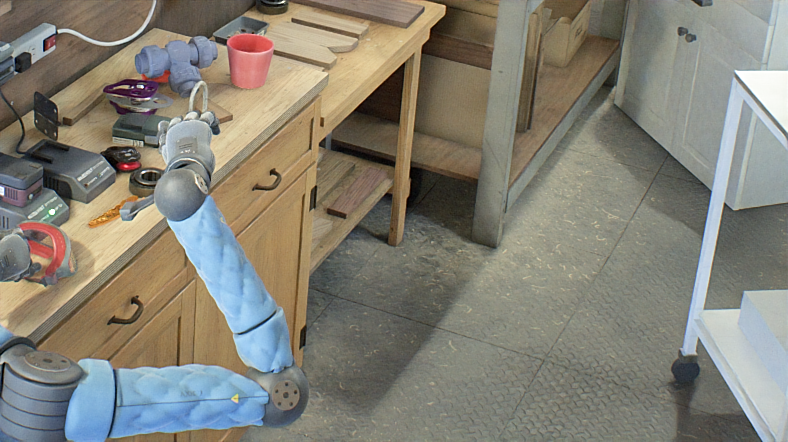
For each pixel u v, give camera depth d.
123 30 3.791
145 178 3.246
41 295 2.868
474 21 5.051
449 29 5.097
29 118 3.486
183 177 2.183
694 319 4.155
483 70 4.912
